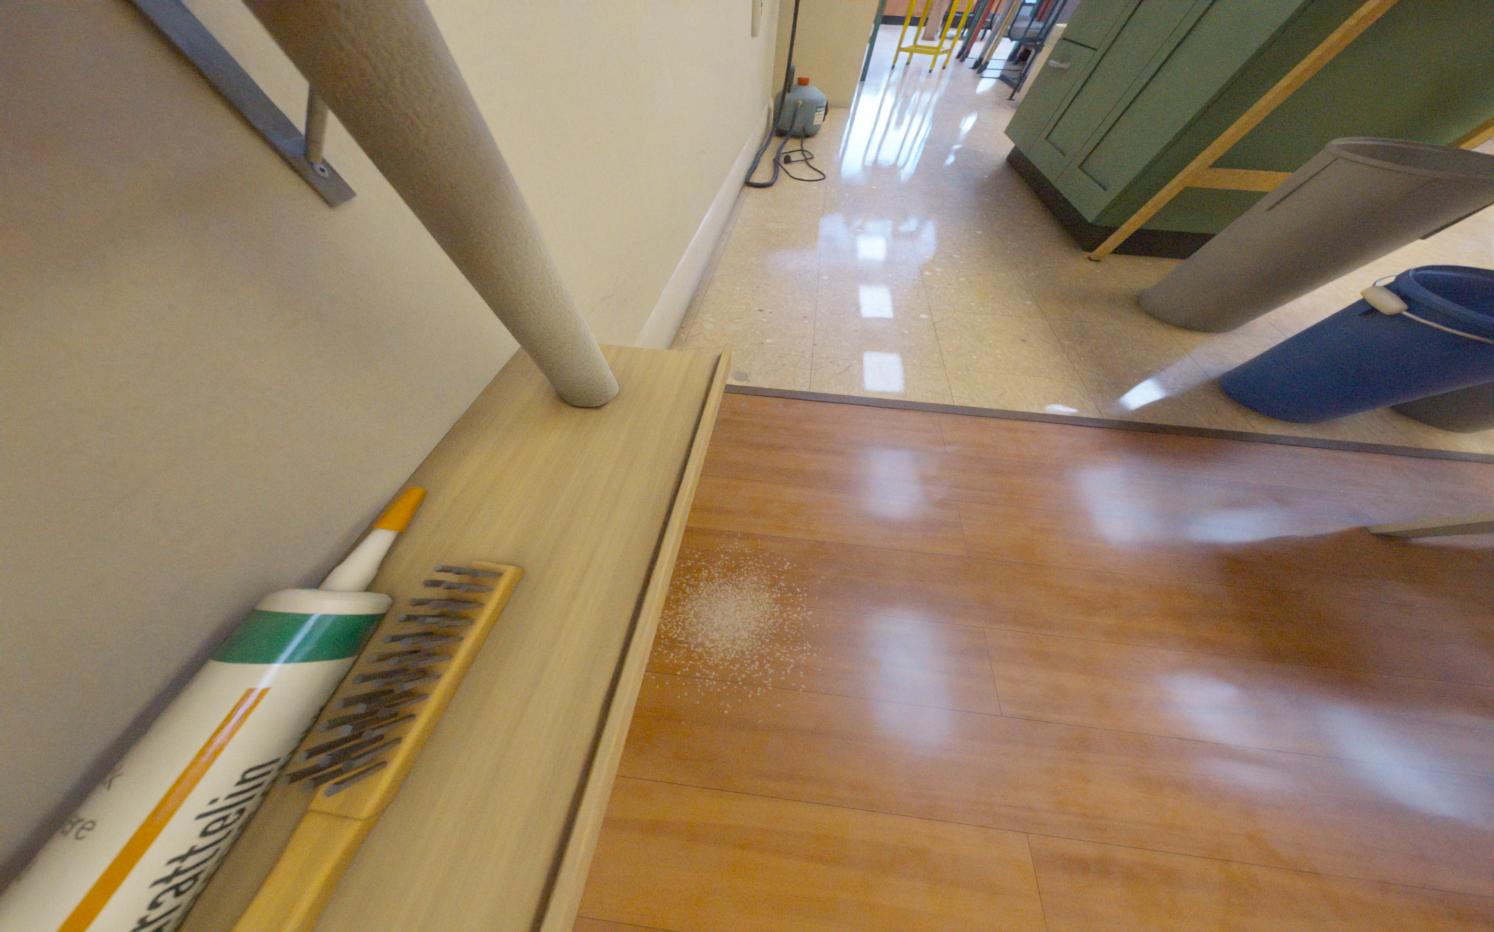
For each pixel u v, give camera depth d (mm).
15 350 115
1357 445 669
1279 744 404
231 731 140
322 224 184
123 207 129
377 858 148
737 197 1298
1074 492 595
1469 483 626
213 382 157
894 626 467
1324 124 787
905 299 929
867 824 358
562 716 177
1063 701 423
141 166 131
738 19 915
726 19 813
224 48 142
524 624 200
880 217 1230
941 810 365
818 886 333
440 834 152
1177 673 443
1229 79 742
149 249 136
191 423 153
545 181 337
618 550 227
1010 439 659
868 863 343
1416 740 409
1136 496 593
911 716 411
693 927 317
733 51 924
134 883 119
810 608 477
